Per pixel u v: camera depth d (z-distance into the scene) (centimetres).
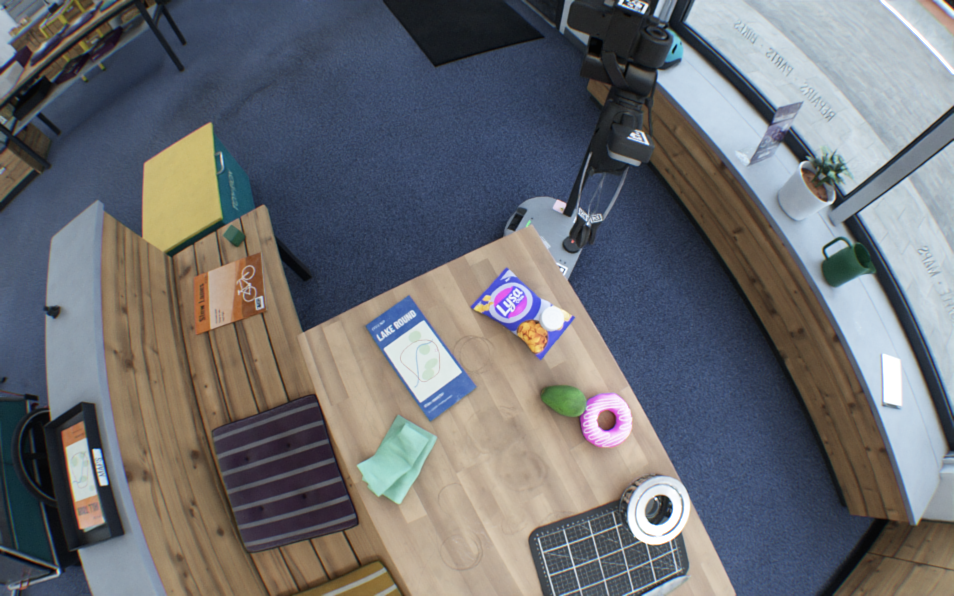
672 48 133.8
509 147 181.7
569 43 215.6
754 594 108.5
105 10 140.3
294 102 194.8
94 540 44.9
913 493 78.1
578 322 74.8
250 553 80.7
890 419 89.6
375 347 72.5
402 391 69.7
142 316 83.8
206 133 131.9
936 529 75.1
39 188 182.0
